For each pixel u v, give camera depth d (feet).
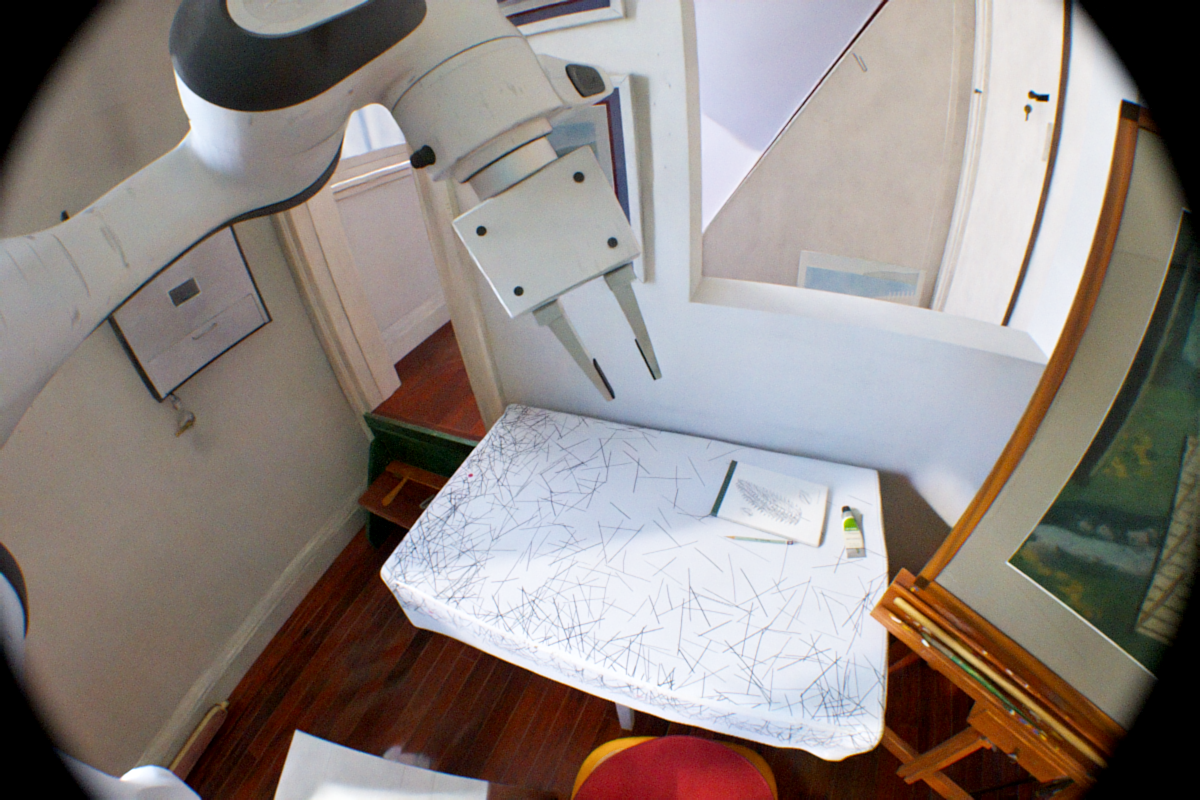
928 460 2.568
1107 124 0.944
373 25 0.385
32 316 0.285
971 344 2.009
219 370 3.580
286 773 1.510
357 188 4.724
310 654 4.158
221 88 0.316
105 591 2.344
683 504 2.597
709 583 2.142
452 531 2.602
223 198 0.586
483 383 3.862
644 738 2.289
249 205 0.635
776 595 2.017
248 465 4.051
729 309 2.590
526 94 0.571
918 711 2.921
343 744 3.301
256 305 3.593
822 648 1.733
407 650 4.267
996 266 2.763
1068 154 1.569
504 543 2.501
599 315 3.013
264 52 0.311
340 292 4.304
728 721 1.668
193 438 3.367
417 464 5.362
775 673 1.688
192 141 0.507
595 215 0.734
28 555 1.615
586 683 2.023
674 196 2.281
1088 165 1.203
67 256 0.361
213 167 0.512
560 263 0.781
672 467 2.856
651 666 1.817
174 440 3.157
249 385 3.962
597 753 2.232
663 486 2.733
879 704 1.432
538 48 1.960
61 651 1.744
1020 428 1.231
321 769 1.568
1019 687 1.137
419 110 0.557
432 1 0.452
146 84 1.959
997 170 2.550
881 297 4.440
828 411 2.721
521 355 3.561
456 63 0.510
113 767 1.857
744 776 1.893
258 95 0.348
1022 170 2.142
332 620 4.564
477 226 0.732
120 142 1.971
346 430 5.443
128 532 2.658
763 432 3.063
